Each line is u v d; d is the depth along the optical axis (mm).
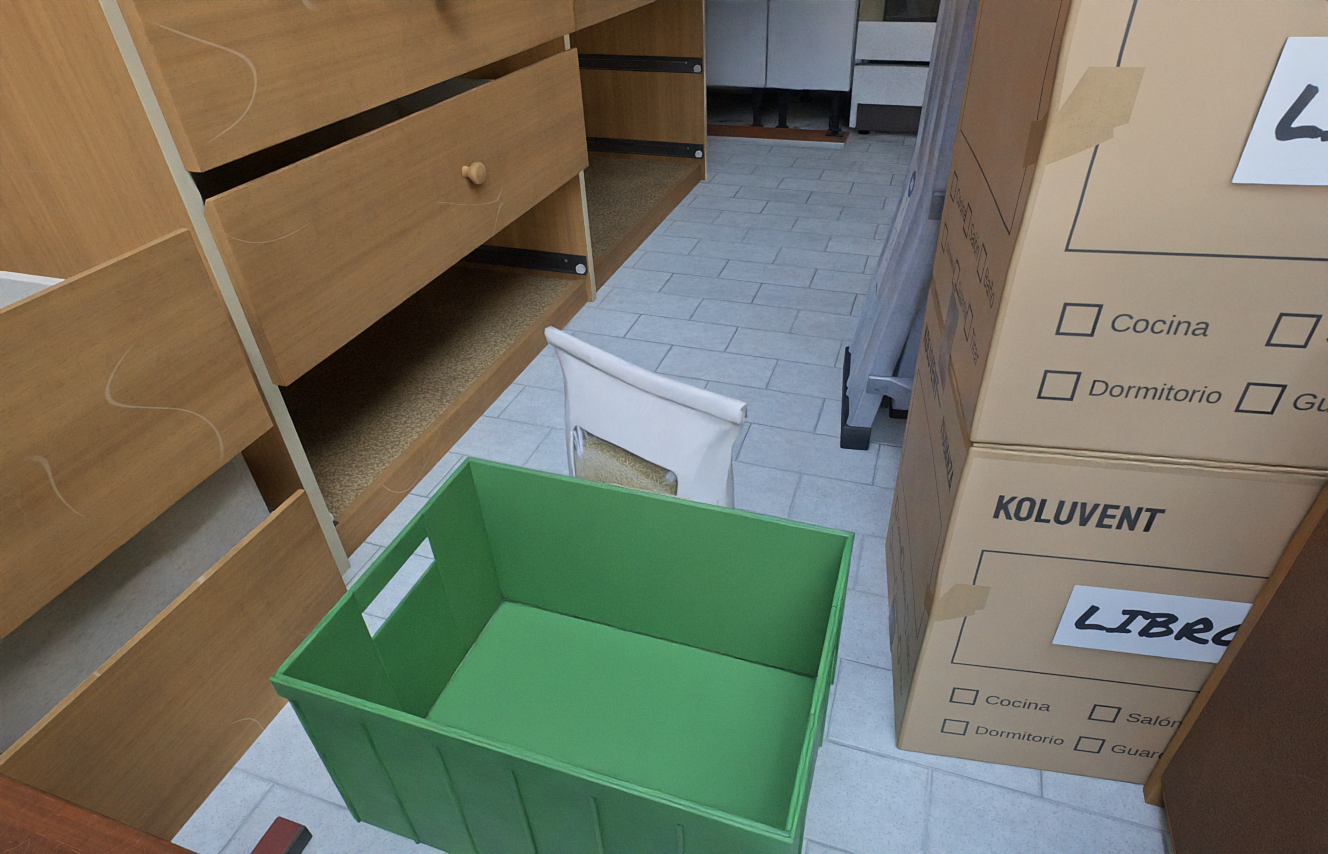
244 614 723
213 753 713
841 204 1980
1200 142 390
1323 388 454
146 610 673
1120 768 691
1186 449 492
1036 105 418
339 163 808
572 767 501
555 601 865
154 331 598
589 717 762
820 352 1360
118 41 594
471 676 806
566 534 792
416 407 1167
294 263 771
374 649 671
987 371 485
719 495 789
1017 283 448
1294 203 399
